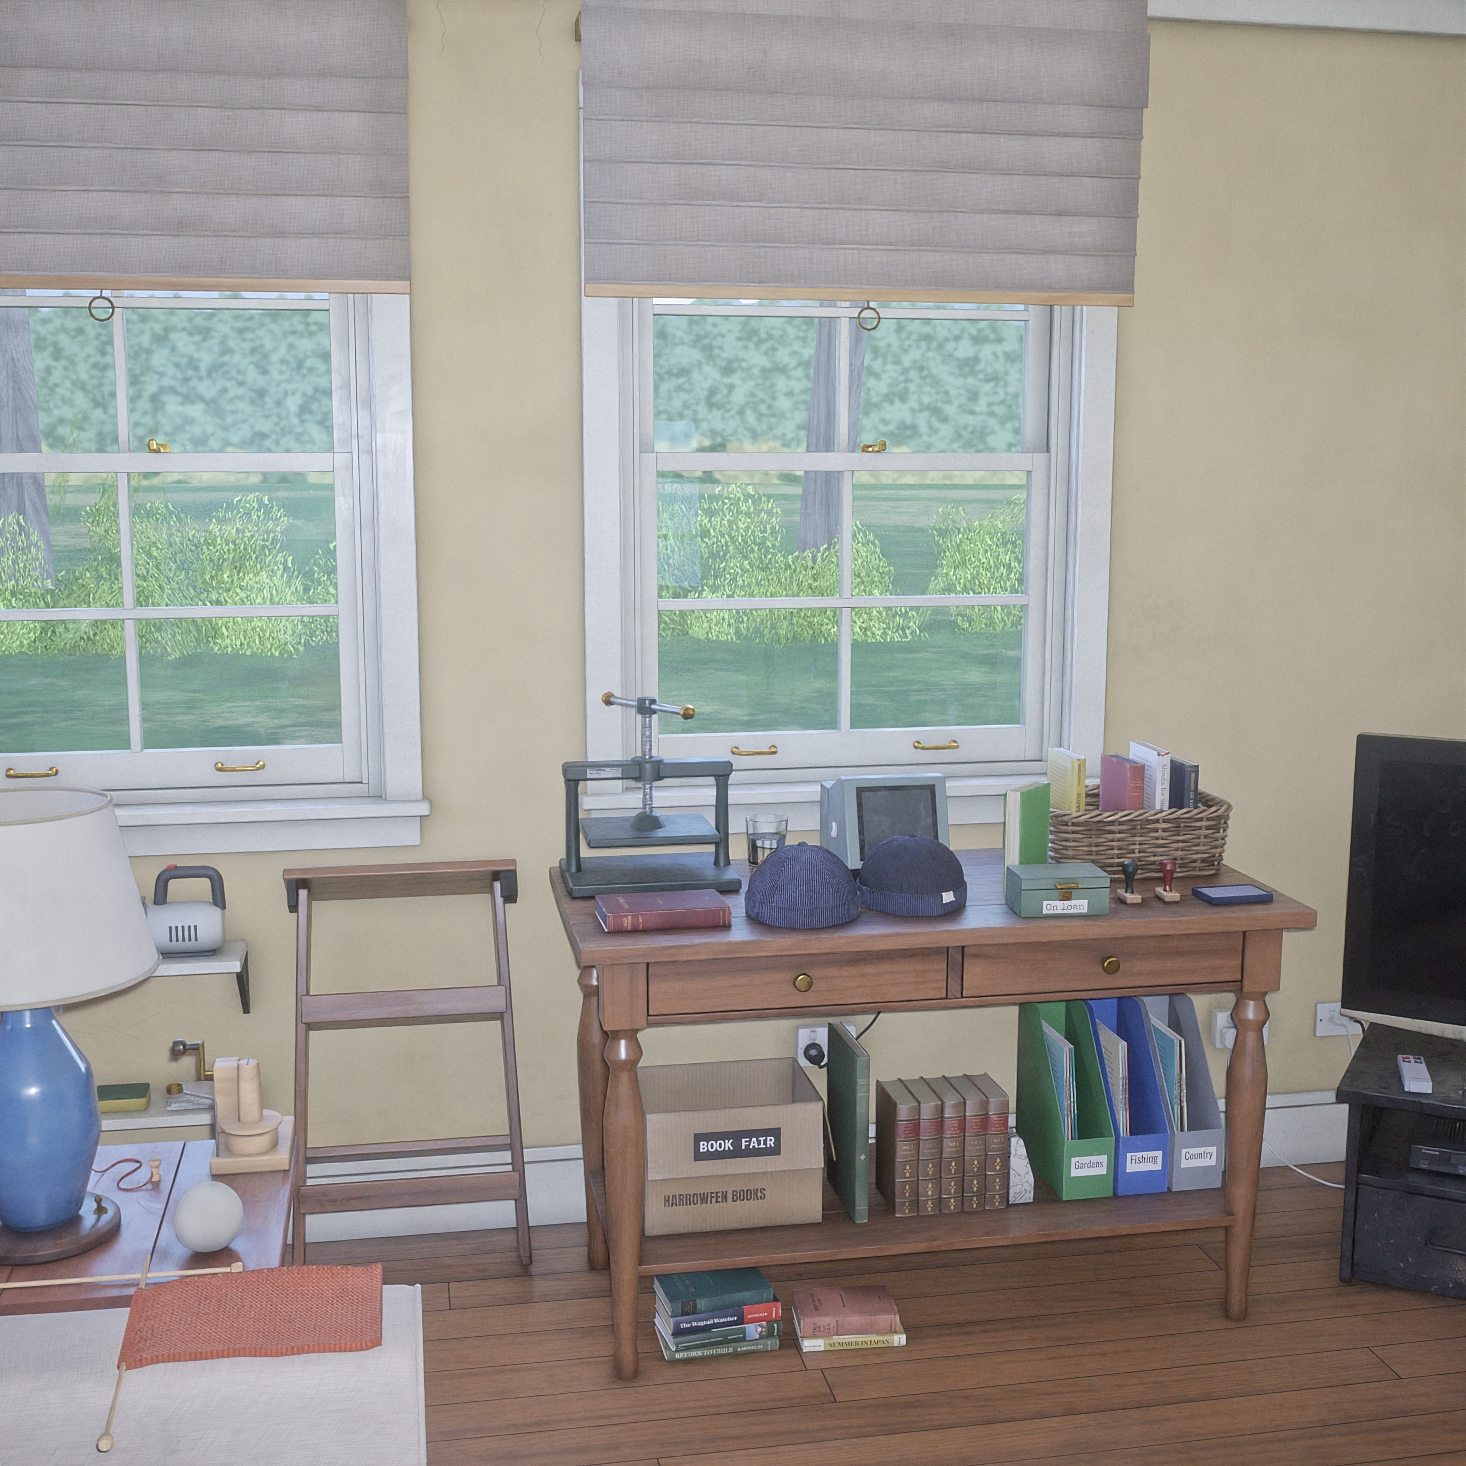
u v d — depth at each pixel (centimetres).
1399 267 355.5
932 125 323.8
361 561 329.9
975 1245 300.2
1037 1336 306.9
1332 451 358.9
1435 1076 323.1
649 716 311.2
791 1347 303.2
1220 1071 375.9
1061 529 354.0
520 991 344.9
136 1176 226.0
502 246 322.8
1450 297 358.6
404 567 326.8
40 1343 179.2
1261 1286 325.2
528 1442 273.7
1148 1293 322.6
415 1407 178.5
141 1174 226.7
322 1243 342.9
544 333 326.5
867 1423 279.2
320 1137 342.0
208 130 301.5
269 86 301.8
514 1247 341.5
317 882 321.6
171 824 323.7
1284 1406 283.8
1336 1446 272.2
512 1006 345.1
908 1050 361.9
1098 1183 315.9
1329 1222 352.3
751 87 315.5
